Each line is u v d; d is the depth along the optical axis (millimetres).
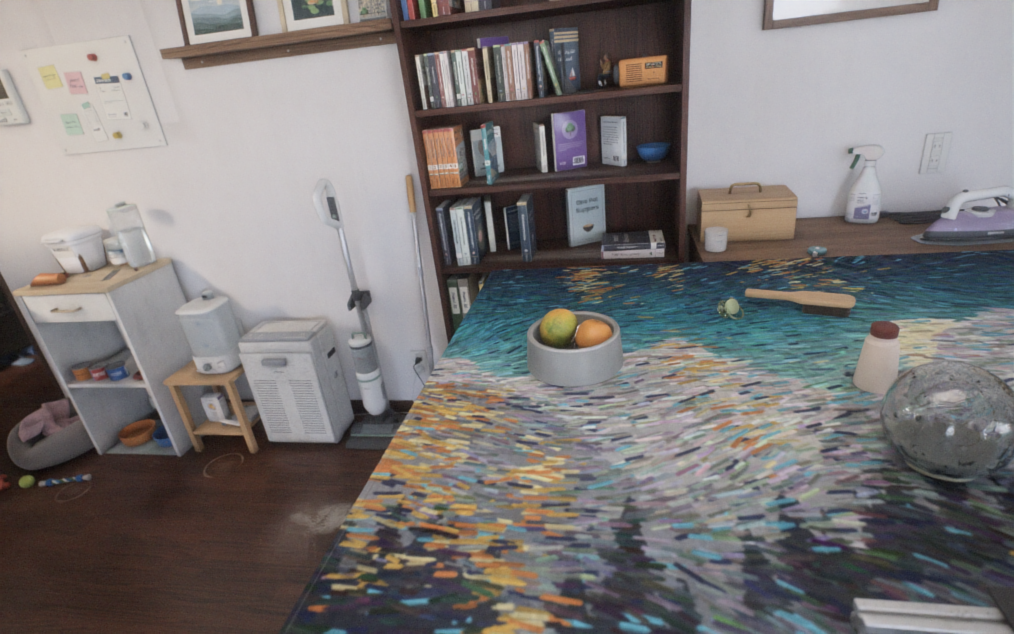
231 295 2411
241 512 2028
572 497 757
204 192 2218
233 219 2249
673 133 1775
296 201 2170
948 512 669
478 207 1870
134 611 1679
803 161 1814
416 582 657
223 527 1967
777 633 556
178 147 2153
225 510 2047
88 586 1786
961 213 1523
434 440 907
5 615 1715
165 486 2212
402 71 1602
